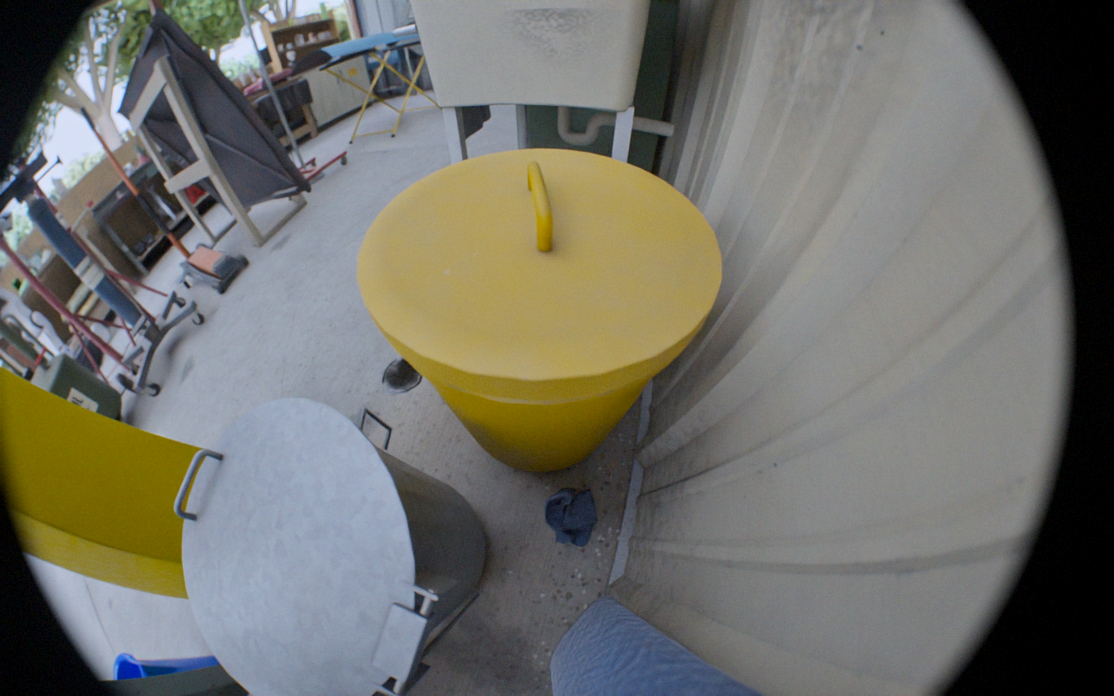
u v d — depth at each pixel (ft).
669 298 0.731
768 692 0.202
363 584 0.510
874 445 0.304
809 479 0.458
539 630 1.290
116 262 3.776
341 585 0.496
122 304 1.777
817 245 0.495
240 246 4.139
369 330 2.691
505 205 1.035
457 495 1.576
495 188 1.122
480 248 0.888
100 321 1.983
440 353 0.648
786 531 0.464
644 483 1.754
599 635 0.605
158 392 2.208
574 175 1.177
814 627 0.244
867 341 0.374
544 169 1.220
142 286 2.560
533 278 0.800
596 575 1.487
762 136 0.839
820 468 0.435
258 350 2.606
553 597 1.418
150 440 0.778
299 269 3.398
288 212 4.353
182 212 5.482
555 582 1.477
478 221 0.979
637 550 1.422
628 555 1.531
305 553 0.528
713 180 1.262
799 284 0.567
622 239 0.895
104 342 2.044
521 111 2.885
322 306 2.931
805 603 0.301
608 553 1.566
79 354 2.089
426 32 1.151
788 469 0.545
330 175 5.505
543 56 1.207
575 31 1.047
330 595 0.473
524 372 0.614
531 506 1.782
